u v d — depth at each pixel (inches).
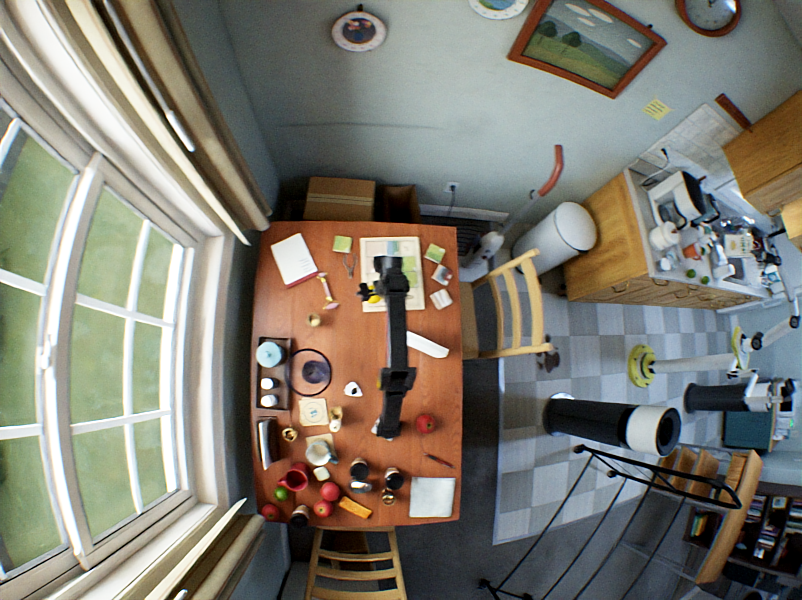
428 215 82.41
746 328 85.97
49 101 8.51
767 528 35.15
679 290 62.88
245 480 44.29
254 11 23.71
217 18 22.09
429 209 79.20
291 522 36.30
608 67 29.28
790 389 22.75
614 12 19.46
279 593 49.49
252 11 23.63
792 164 17.89
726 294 62.76
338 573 39.85
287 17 25.77
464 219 83.54
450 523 69.82
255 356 43.57
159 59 11.61
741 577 56.82
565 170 58.07
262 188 53.59
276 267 46.05
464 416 74.89
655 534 75.03
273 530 55.15
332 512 41.04
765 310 74.25
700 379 87.65
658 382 84.13
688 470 70.00
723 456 79.20
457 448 44.85
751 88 17.71
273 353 40.85
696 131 34.34
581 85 34.61
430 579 66.27
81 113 11.54
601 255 64.41
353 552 65.55
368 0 24.63
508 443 75.00
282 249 46.28
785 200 25.88
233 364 43.78
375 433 43.49
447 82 38.60
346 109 44.50
